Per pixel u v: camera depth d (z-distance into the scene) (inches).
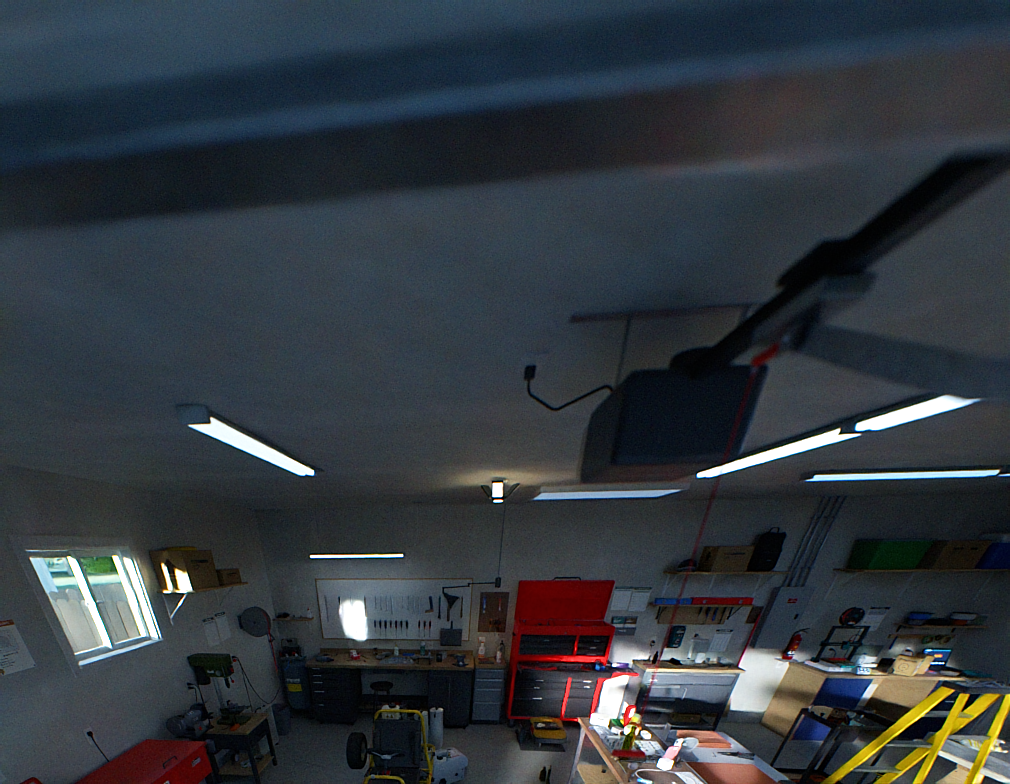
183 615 146.09
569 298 31.15
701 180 21.17
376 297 30.74
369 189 8.33
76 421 59.26
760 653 201.81
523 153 7.60
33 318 32.99
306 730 218.90
